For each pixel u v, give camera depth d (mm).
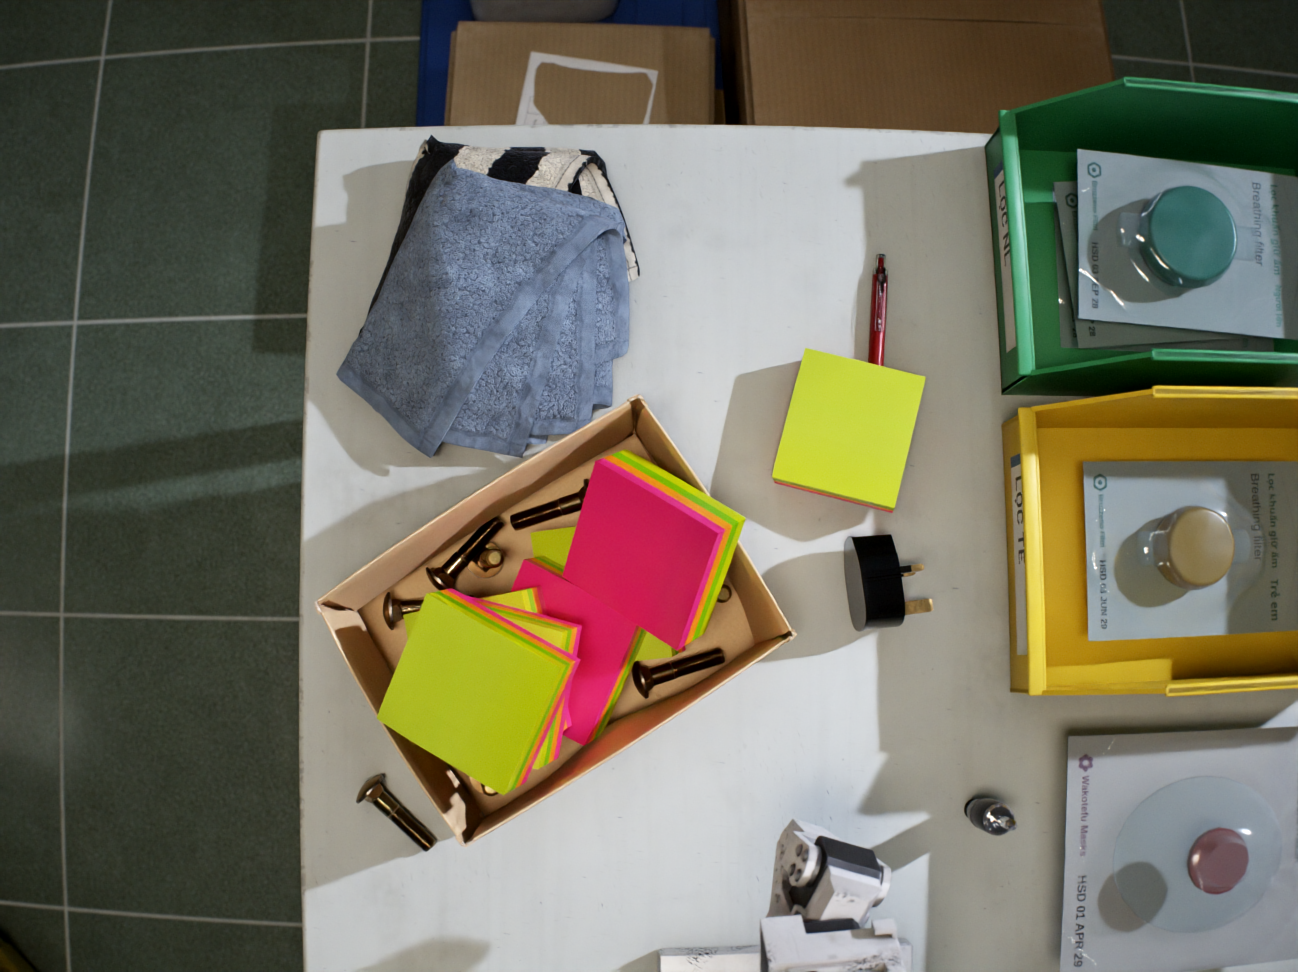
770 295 857
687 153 867
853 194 865
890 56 1411
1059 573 834
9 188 1792
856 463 808
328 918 810
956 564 838
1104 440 844
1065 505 839
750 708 827
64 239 1783
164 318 1771
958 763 824
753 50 1410
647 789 821
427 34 1683
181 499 1742
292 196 1791
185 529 1738
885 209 864
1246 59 1829
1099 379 795
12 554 1732
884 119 1402
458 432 815
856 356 853
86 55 1815
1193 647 829
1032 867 816
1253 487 811
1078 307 825
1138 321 795
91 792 1697
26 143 1799
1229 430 845
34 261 1779
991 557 839
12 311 1771
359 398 847
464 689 693
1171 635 800
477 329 788
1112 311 796
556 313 799
